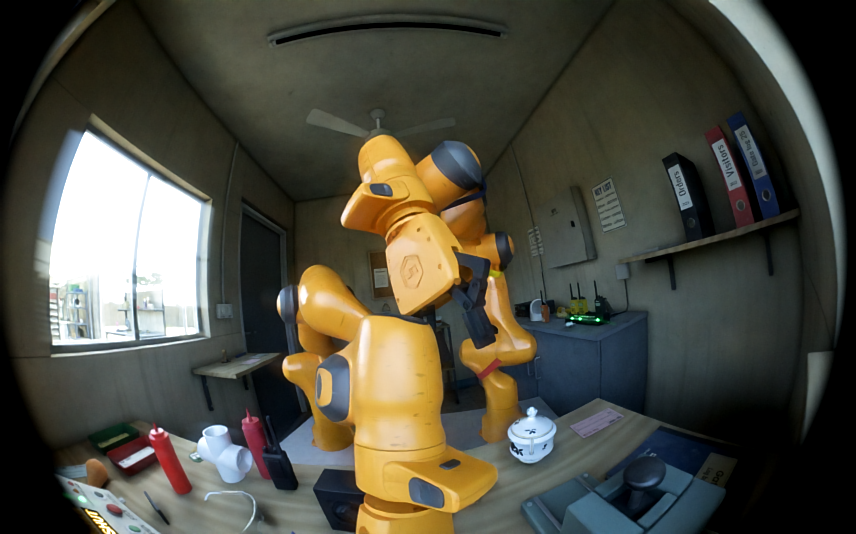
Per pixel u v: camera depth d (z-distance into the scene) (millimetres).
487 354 675
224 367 900
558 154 1456
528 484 310
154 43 329
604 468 264
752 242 280
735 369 295
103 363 261
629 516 84
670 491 71
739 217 256
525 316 1658
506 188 2328
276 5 553
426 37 943
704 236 413
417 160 2276
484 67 1177
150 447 237
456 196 404
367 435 161
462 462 149
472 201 521
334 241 2678
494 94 1429
